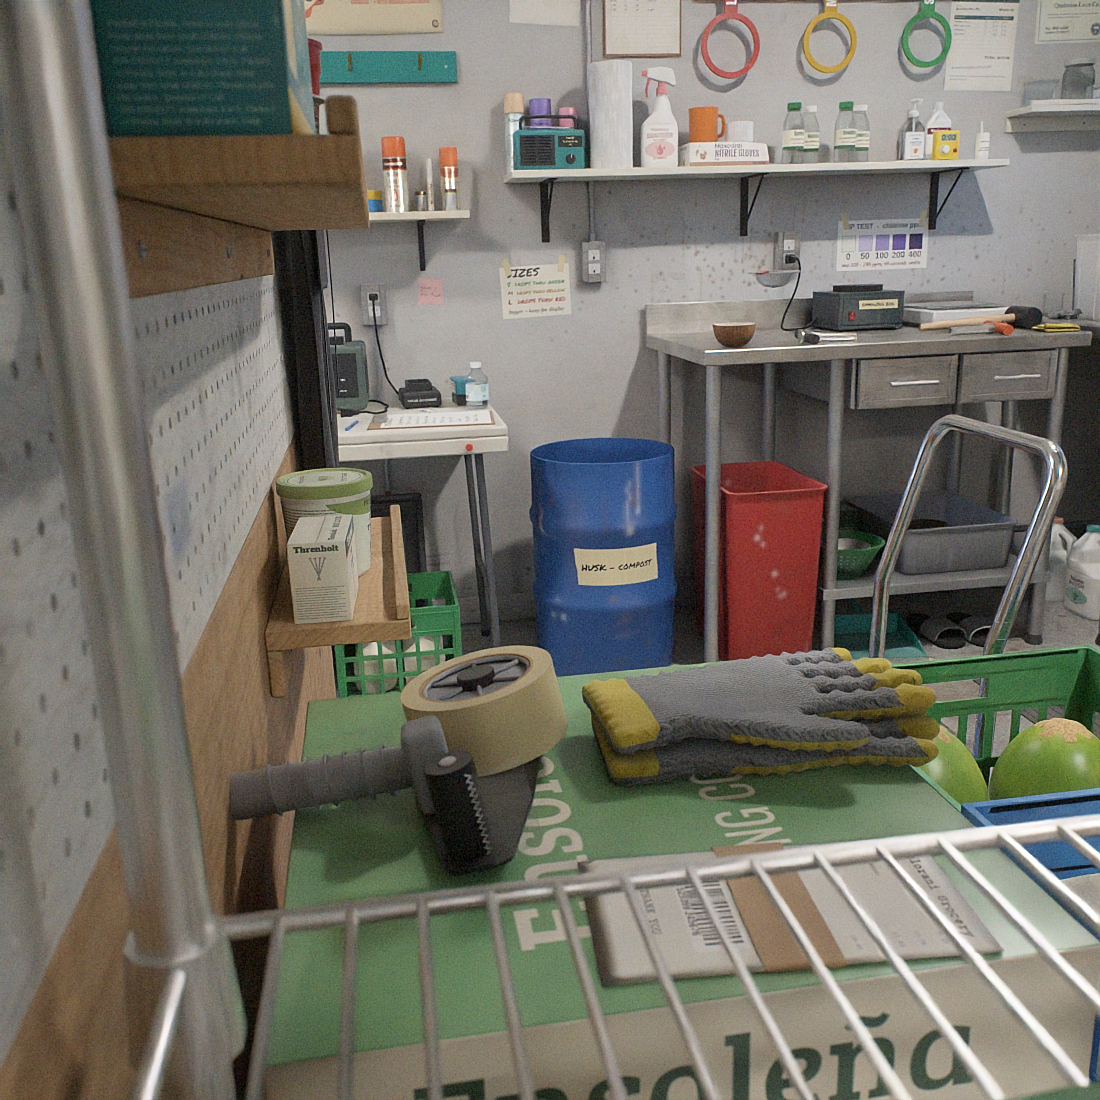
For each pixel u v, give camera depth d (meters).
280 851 0.889
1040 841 0.404
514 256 3.193
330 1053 0.468
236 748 0.703
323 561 0.883
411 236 3.131
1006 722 2.640
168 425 0.561
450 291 3.190
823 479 3.538
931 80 3.253
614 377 3.337
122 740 0.319
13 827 0.306
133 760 0.321
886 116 3.259
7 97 0.273
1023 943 0.526
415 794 0.688
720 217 3.259
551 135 2.978
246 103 0.421
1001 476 3.551
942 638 3.150
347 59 2.966
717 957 0.518
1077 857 0.898
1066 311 3.169
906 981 0.323
